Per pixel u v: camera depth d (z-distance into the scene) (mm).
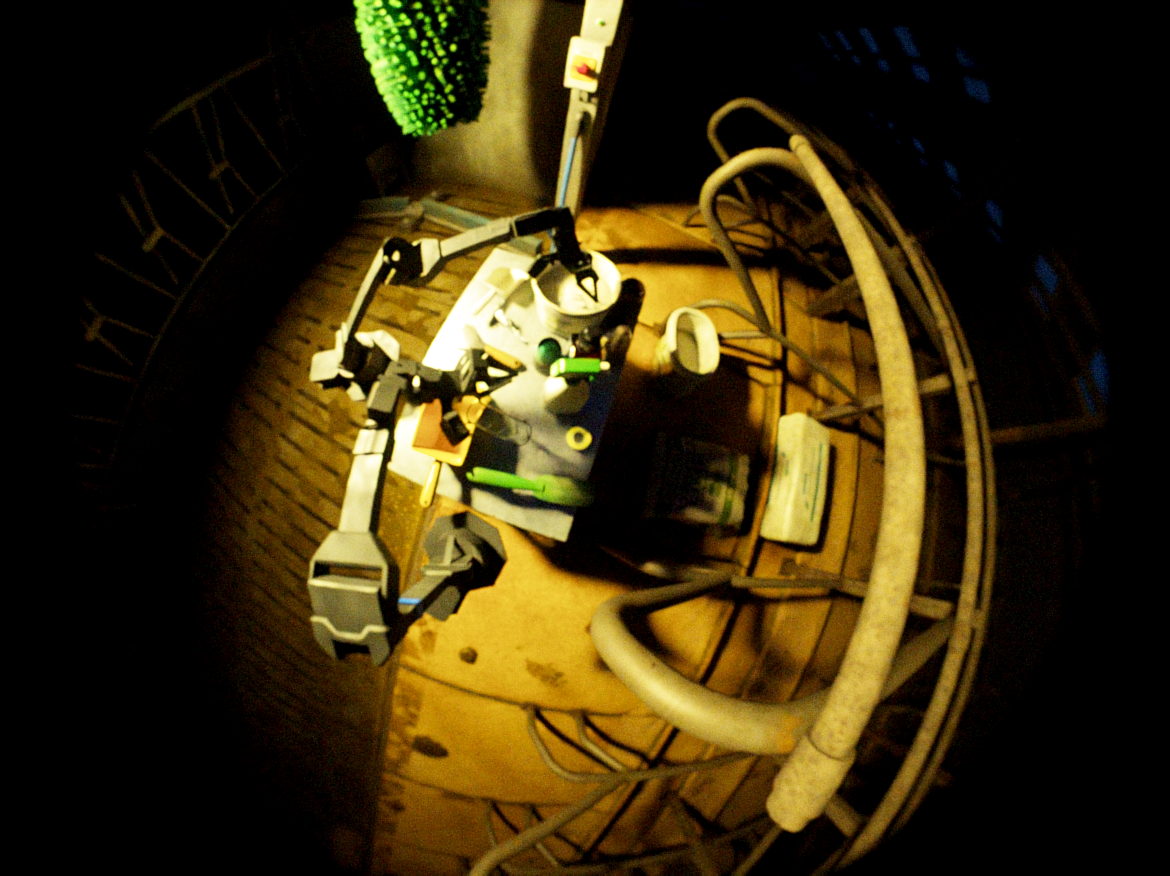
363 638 133
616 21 259
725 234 758
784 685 1103
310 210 1269
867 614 113
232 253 775
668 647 1100
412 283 376
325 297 1320
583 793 707
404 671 802
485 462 608
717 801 711
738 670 1149
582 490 580
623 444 1299
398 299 1439
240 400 1002
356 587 152
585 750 835
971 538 266
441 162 1529
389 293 1435
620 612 363
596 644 289
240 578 736
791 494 1180
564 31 560
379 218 1514
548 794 674
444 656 883
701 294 1625
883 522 140
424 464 575
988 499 483
